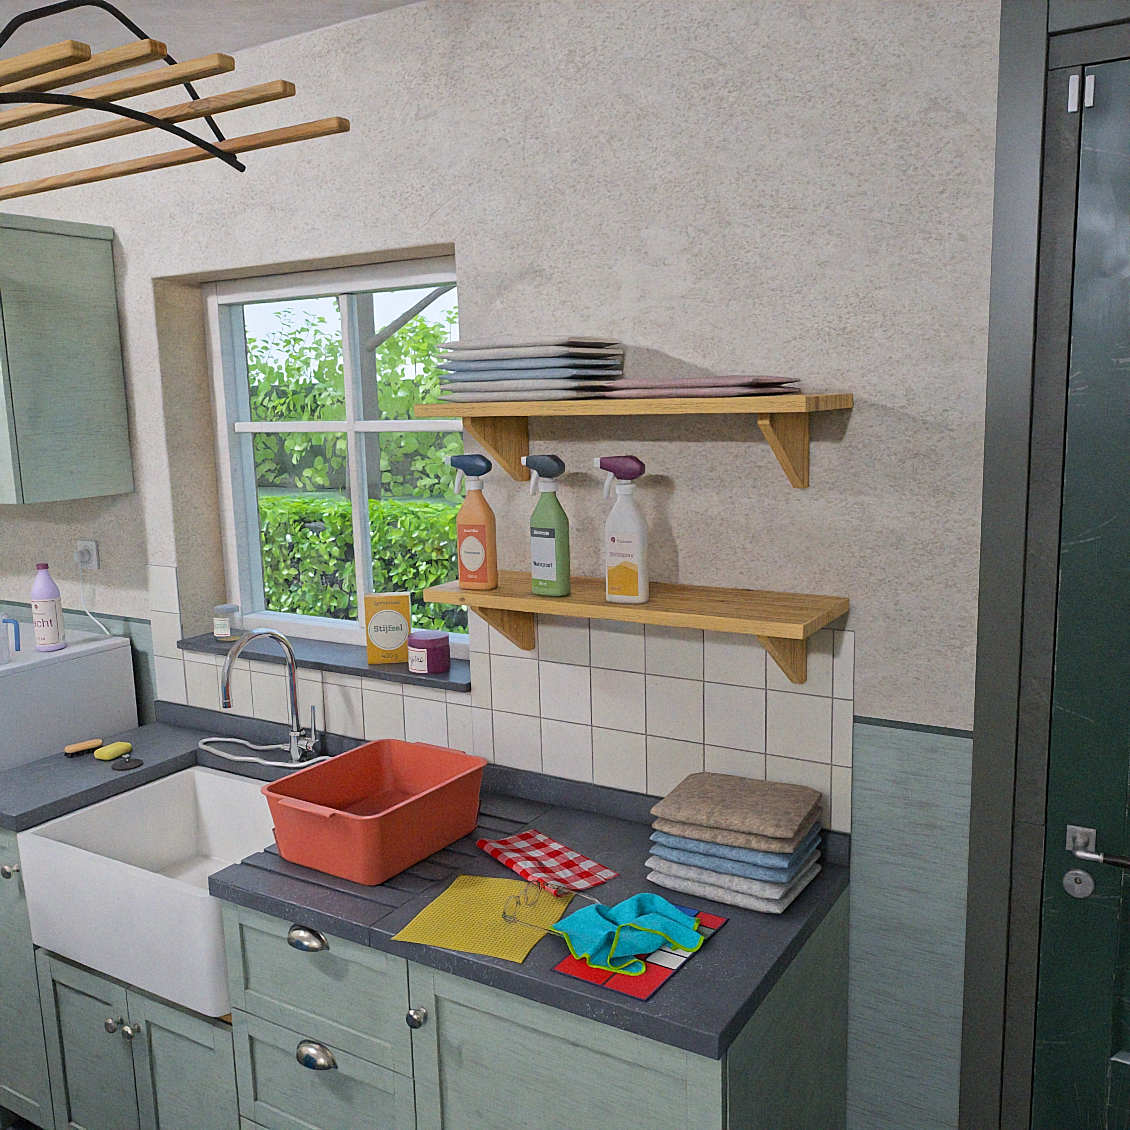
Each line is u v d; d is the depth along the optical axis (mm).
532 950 1757
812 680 2020
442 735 2526
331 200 2457
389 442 19464
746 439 2021
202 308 2964
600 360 2027
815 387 1936
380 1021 1905
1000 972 1910
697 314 2033
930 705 1917
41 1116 2569
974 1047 1956
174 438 2912
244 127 2562
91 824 2541
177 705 3012
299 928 1954
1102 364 1690
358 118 2380
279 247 2563
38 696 2794
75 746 2784
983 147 1731
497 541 2361
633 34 2013
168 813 2729
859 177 1839
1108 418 1698
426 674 2531
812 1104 1927
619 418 2155
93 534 3118
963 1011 1957
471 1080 1810
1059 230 1693
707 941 1770
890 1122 2084
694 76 1964
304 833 2056
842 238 1870
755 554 2047
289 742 2679
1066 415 1747
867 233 1847
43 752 2816
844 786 2020
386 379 19566
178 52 2532
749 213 1950
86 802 2546
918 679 1921
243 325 3101
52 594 2866
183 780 2764
